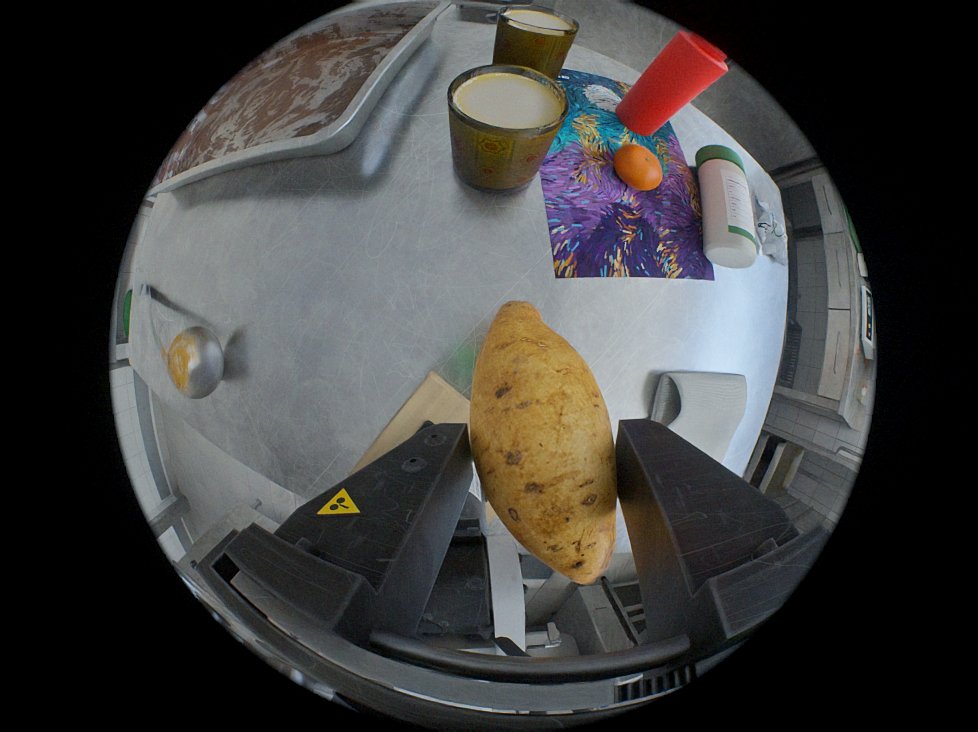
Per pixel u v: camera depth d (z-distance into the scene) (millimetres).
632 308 242
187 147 137
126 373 563
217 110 136
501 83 124
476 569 98
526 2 493
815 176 412
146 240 154
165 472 918
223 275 199
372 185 207
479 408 97
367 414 234
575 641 877
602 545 68
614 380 249
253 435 225
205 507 1105
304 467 235
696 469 57
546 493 75
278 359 219
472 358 235
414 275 223
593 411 84
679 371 255
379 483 67
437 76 191
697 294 246
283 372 221
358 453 237
